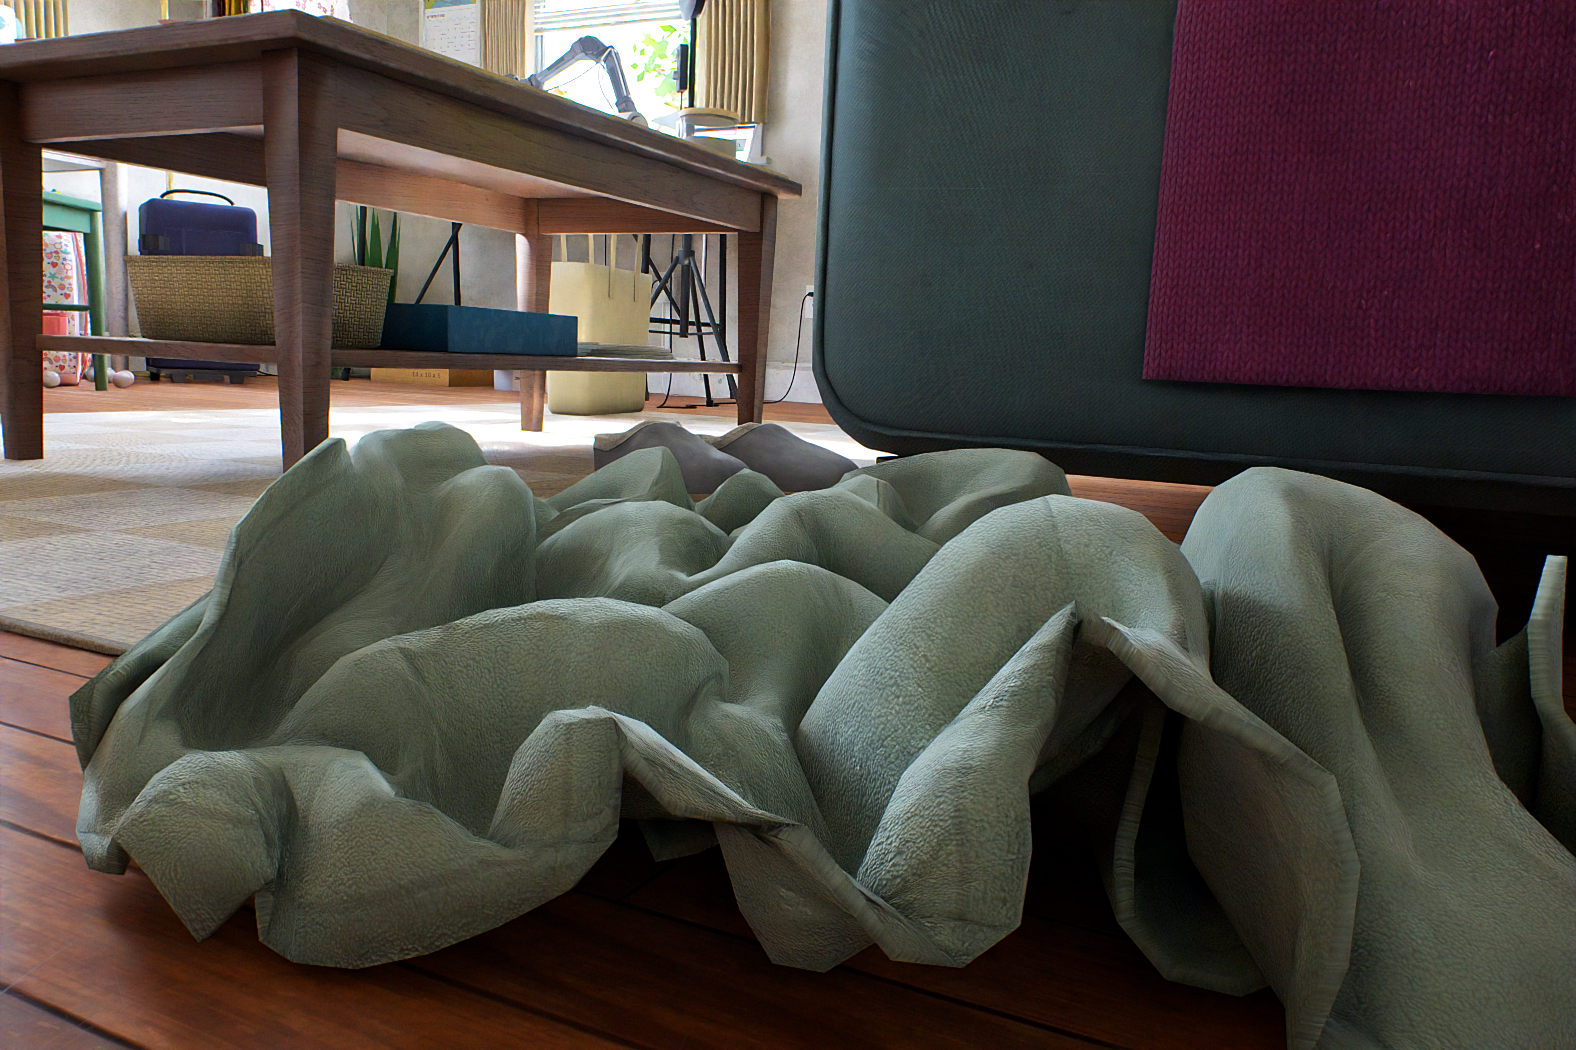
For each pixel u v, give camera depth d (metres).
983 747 0.262
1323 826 0.236
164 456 1.423
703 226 1.907
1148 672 0.252
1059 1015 0.292
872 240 0.752
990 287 0.716
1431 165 0.598
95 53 1.126
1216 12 0.634
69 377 3.029
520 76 4.611
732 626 0.402
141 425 1.862
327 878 0.293
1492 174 0.585
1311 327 0.630
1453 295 0.599
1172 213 0.658
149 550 0.816
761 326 1.890
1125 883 0.294
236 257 1.215
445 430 0.489
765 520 0.462
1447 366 0.605
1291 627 0.324
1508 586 0.961
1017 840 0.246
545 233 2.047
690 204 1.668
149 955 0.300
